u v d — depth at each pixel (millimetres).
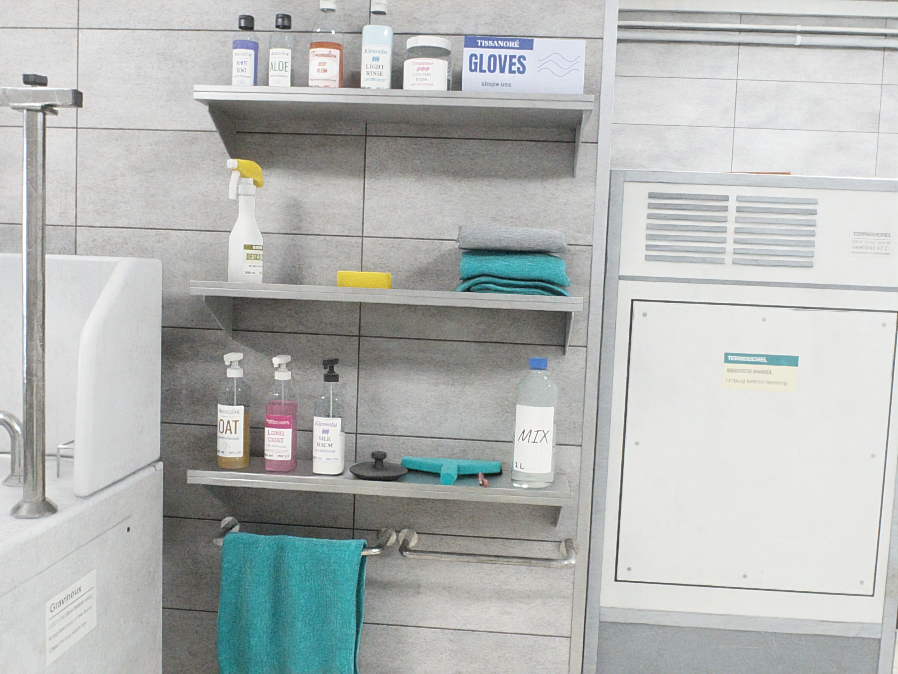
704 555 1698
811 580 1686
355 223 1638
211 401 1687
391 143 1621
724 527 1690
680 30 3426
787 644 1704
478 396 1648
